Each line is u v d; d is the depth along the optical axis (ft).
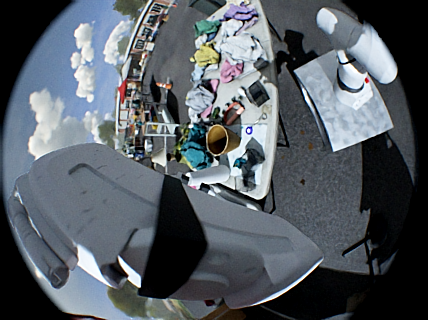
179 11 10.533
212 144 2.078
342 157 1.742
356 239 0.993
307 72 1.132
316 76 1.034
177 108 8.734
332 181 1.985
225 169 2.224
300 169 2.763
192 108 2.608
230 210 0.251
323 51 1.344
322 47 1.296
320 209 2.206
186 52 7.529
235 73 1.728
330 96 0.955
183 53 7.975
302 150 2.687
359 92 0.439
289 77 2.575
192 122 3.316
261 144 1.762
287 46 2.209
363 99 0.489
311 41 1.474
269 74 1.450
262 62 1.395
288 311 1.657
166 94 10.992
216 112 2.401
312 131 2.389
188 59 7.254
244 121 1.978
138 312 24.382
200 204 0.222
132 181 0.177
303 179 2.687
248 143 1.956
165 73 11.779
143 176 0.212
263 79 1.555
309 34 1.375
